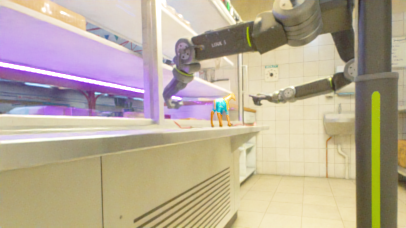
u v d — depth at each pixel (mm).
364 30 663
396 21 2885
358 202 681
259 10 3351
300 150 3248
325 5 708
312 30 486
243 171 2855
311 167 3214
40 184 477
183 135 539
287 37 507
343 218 1808
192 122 1022
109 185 644
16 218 432
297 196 2358
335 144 3120
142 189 770
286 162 3306
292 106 3259
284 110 3291
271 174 3371
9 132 390
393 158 633
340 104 3031
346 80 968
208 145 1278
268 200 2245
